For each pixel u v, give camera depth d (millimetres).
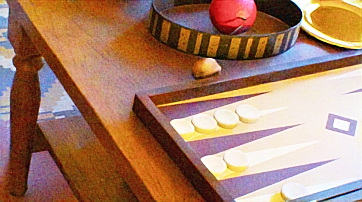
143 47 1088
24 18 1116
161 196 865
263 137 962
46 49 1063
